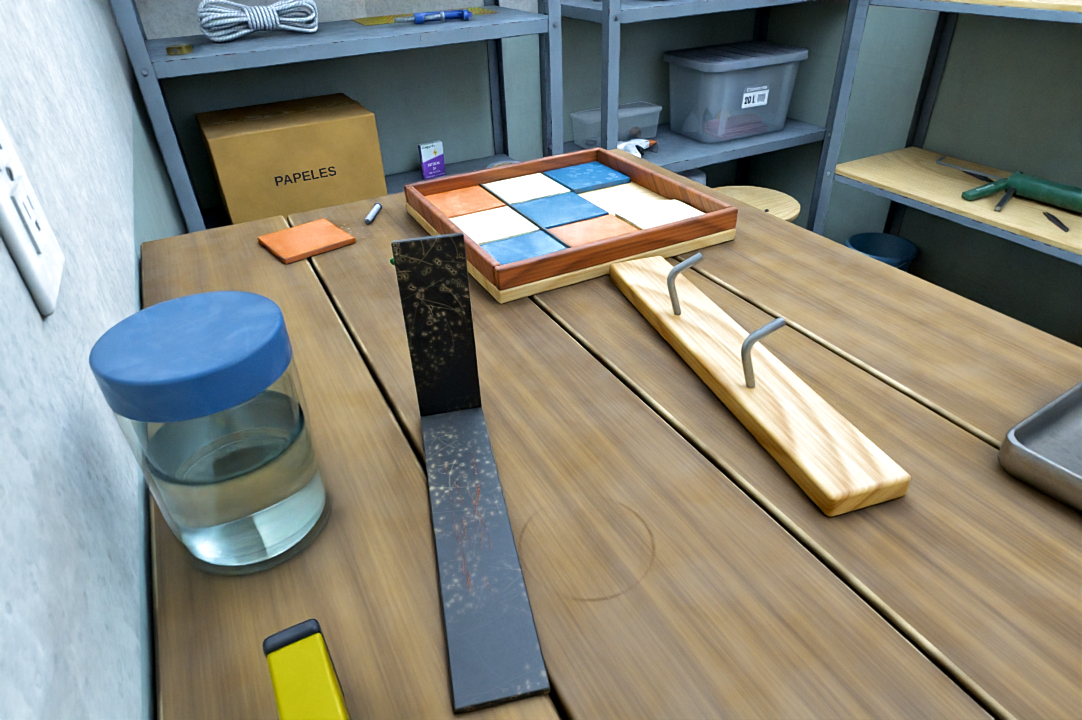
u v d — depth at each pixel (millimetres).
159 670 296
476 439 411
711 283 578
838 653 289
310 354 509
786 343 494
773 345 493
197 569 341
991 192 1650
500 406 445
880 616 305
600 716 270
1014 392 435
